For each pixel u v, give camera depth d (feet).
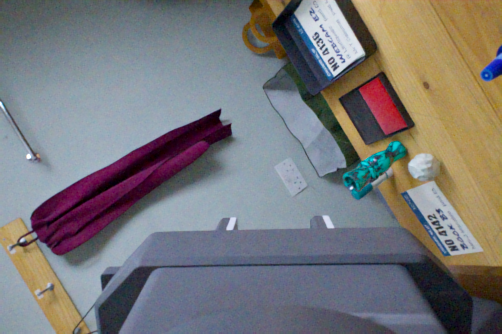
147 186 5.578
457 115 2.427
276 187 6.452
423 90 2.525
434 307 0.478
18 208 5.347
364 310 0.391
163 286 0.444
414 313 0.384
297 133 6.570
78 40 5.909
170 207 5.918
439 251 3.102
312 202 6.595
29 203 5.393
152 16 6.294
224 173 6.238
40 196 5.443
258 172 6.403
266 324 0.266
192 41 6.423
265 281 0.445
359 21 2.600
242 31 6.561
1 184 5.333
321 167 6.555
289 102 6.662
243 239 0.523
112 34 6.068
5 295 5.156
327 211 6.649
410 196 3.048
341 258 0.474
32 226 5.133
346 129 3.257
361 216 6.818
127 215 5.727
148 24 6.255
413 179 2.951
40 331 5.205
